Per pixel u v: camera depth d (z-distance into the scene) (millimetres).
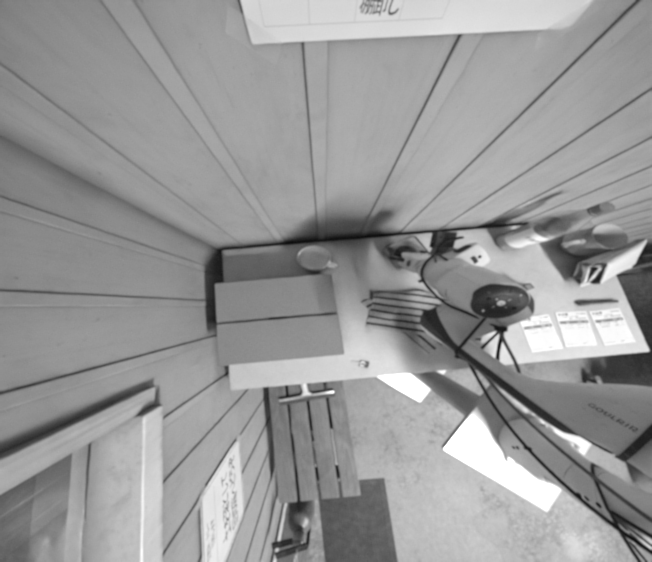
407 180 395
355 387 1269
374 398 1256
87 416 268
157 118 231
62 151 263
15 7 143
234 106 225
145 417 327
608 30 185
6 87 187
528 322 623
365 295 642
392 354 607
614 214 706
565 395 210
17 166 244
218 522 495
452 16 165
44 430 233
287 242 698
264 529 744
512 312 262
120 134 246
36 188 258
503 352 607
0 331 213
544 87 234
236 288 508
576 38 190
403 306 613
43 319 246
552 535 1119
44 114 214
